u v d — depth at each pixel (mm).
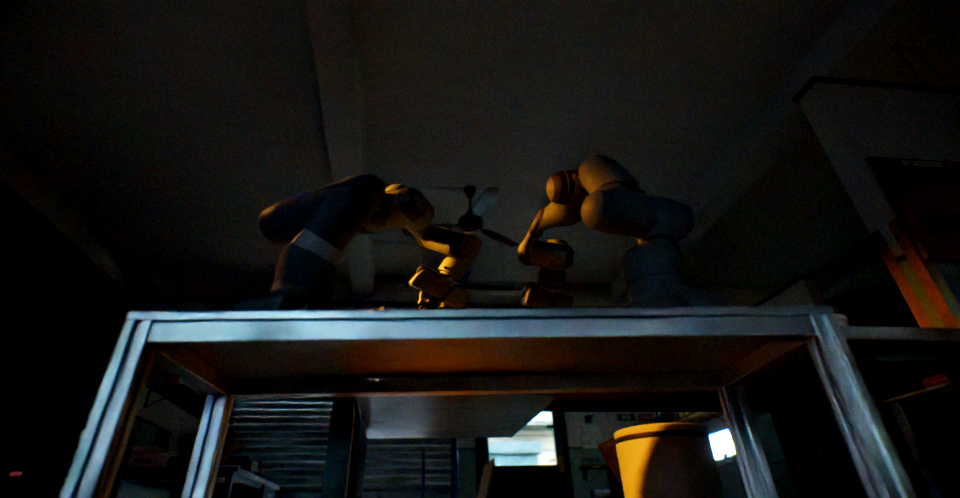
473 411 1418
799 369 1632
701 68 3754
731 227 5732
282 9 3247
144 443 3902
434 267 6382
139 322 830
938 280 1745
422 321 844
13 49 3450
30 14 3229
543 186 4965
